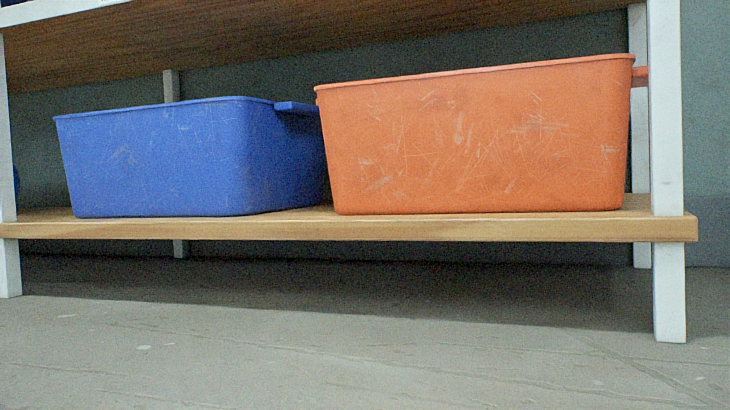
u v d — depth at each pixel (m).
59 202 1.432
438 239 0.600
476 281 0.856
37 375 0.519
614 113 0.578
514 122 0.612
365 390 0.448
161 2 0.770
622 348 0.521
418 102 0.646
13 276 0.894
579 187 0.598
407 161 0.660
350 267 1.034
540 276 0.872
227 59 1.159
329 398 0.436
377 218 0.638
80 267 1.186
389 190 0.673
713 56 0.868
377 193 0.678
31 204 1.472
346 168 0.688
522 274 0.894
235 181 0.759
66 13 0.782
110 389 0.476
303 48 1.090
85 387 0.483
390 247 1.086
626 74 0.576
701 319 0.602
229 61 1.180
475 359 0.509
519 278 0.864
